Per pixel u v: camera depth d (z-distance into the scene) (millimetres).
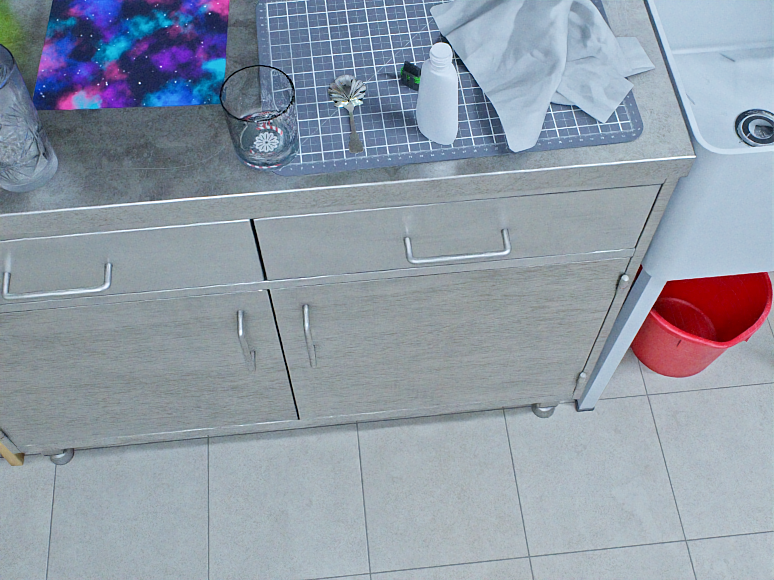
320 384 1542
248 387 1523
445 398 1650
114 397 1503
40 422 1560
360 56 1139
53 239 1099
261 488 1789
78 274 1172
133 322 1294
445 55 956
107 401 1514
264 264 1197
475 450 1826
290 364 1463
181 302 1259
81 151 1069
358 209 1113
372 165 1054
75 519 1759
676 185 1195
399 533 1744
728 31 1568
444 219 1148
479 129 1080
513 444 1832
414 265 1237
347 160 1057
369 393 1595
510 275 1287
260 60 1137
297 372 1492
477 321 1399
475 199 1120
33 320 1261
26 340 1307
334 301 1300
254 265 1196
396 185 1050
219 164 1058
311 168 1052
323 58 1138
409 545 1732
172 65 1134
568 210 1159
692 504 1770
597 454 1821
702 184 1152
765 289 1747
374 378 1543
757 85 1553
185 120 1092
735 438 1837
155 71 1130
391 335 1411
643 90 1113
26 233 1083
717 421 1856
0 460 1820
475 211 1139
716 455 1819
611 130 1078
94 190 1040
